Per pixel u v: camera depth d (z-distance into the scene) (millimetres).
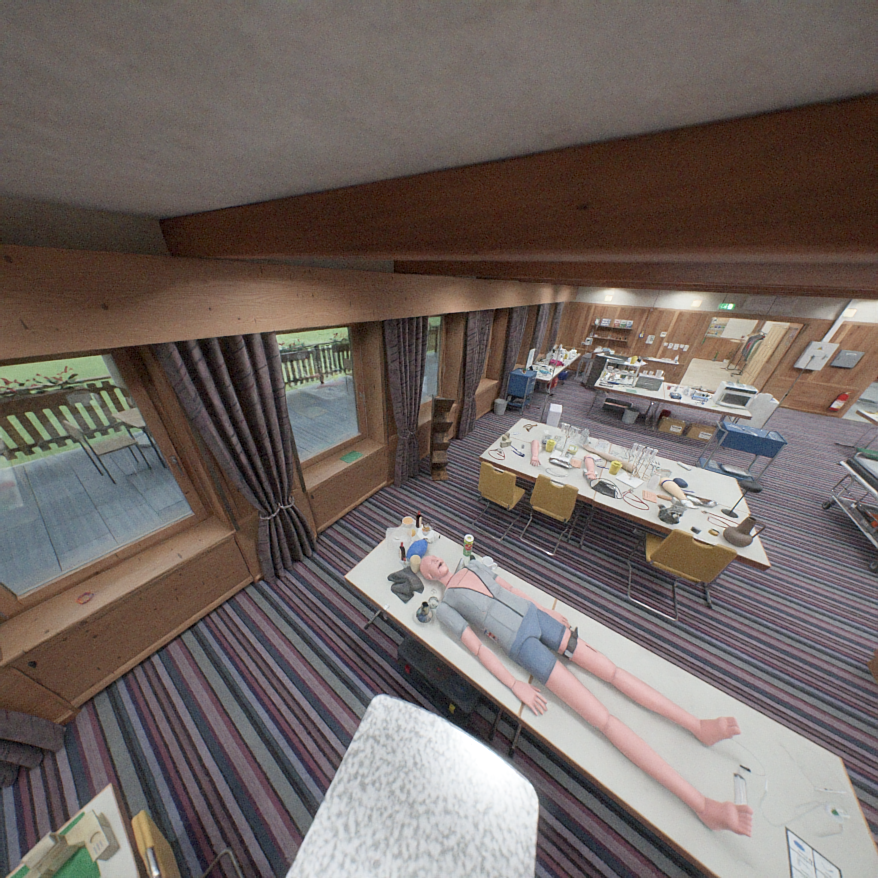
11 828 1488
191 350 1636
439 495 3951
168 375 1651
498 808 1006
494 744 1836
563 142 489
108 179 826
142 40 314
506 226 600
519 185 560
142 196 1005
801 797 1210
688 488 3096
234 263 1645
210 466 2021
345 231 836
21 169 774
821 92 342
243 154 604
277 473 2422
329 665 2171
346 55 321
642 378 6118
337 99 401
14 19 294
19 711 1642
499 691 1481
